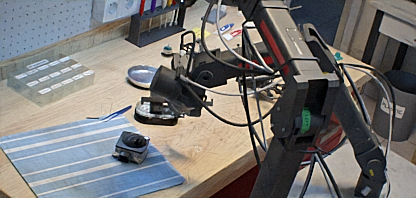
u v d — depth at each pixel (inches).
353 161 76.30
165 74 64.96
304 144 52.09
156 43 93.97
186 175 71.64
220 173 73.84
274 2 54.21
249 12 54.84
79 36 87.20
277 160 52.90
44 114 75.80
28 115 75.09
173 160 73.33
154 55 91.15
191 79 65.59
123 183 68.45
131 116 78.60
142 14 91.30
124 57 89.28
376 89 167.26
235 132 79.82
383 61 164.76
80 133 73.89
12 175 66.57
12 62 79.88
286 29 52.59
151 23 98.02
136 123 77.65
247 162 78.25
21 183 65.88
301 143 51.94
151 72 86.55
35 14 79.66
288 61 50.83
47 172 67.65
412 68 161.20
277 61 52.15
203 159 74.44
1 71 79.08
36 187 65.55
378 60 164.88
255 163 83.14
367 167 68.30
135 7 90.55
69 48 86.66
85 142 72.76
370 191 70.15
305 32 63.76
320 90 51.62
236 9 107.93
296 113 50.06
